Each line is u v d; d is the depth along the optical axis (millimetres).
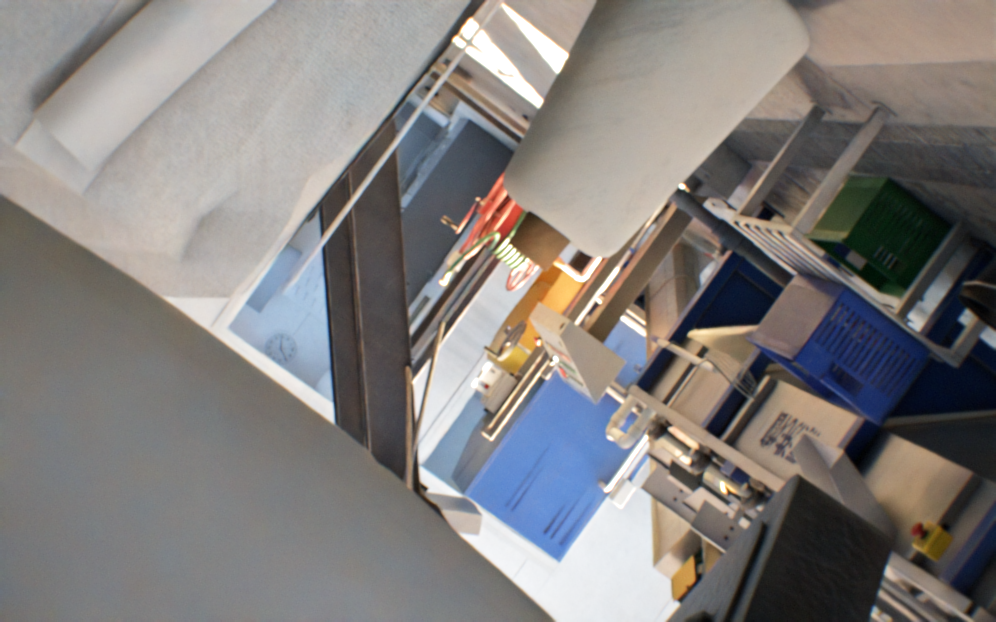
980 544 4858
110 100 1252
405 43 1312
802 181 7090
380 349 10551
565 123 897
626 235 914
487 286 12738
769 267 7799
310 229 16612
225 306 12480
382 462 10615
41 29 1260
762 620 64
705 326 8201
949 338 5943
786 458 6451
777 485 6263
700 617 68
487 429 9575
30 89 1261
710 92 891
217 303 12469
